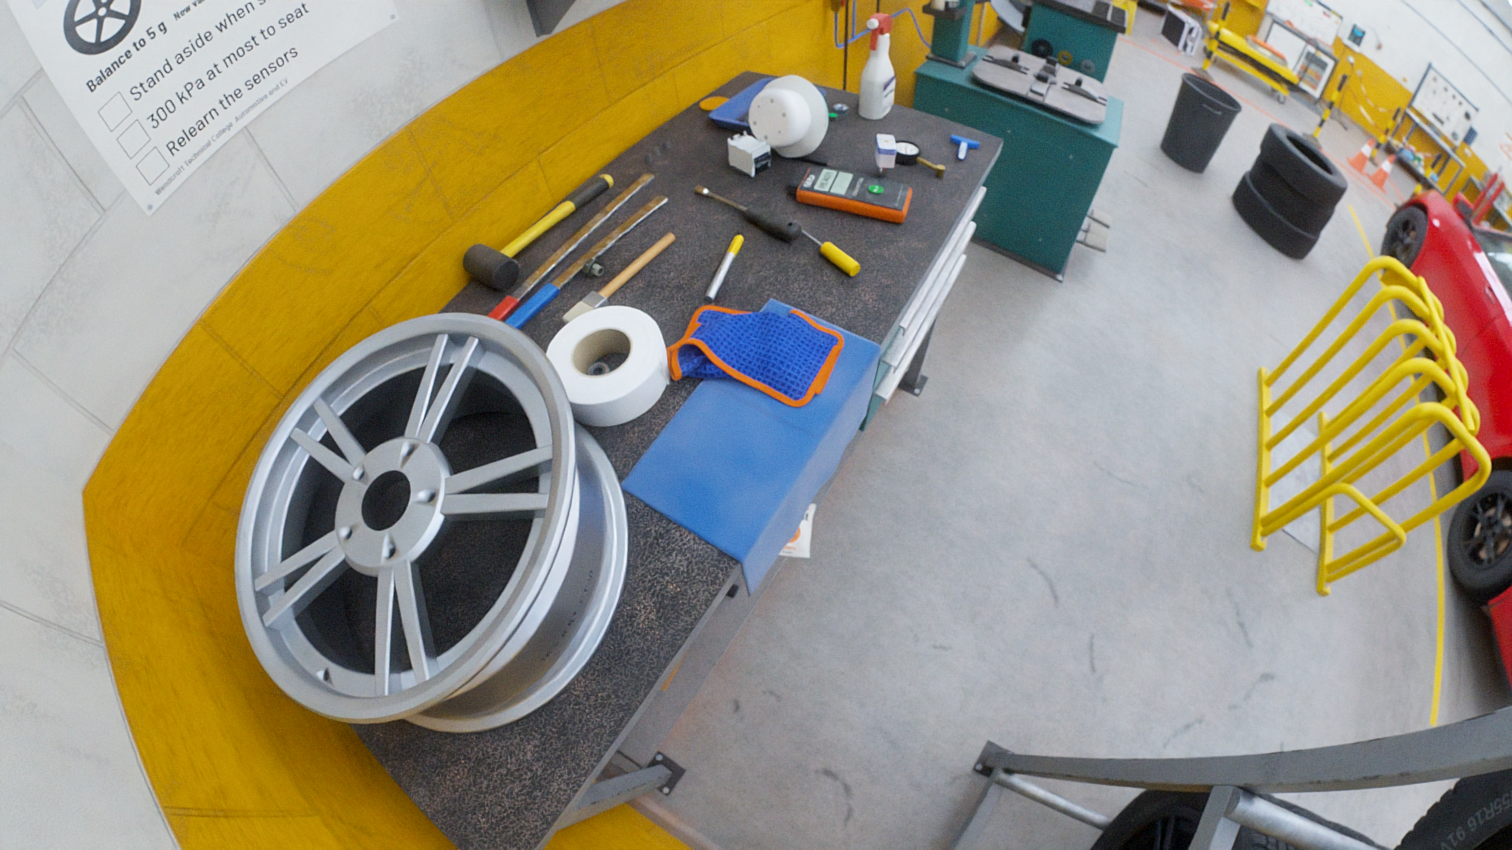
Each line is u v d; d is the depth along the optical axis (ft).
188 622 1.374
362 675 1.276
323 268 1.979
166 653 1.110
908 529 4.941
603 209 2.909
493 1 1.921
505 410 2.242
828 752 4.051
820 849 3.644
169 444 1.535
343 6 1.341
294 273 1.850
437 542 1.507
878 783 3.879
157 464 1.497
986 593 4.573
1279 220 6.280
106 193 0.882
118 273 1.065
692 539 1.953
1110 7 5.658
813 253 2.616
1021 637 4.338
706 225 2.784
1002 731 3.959
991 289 6.319
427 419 1.663
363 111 1.740
